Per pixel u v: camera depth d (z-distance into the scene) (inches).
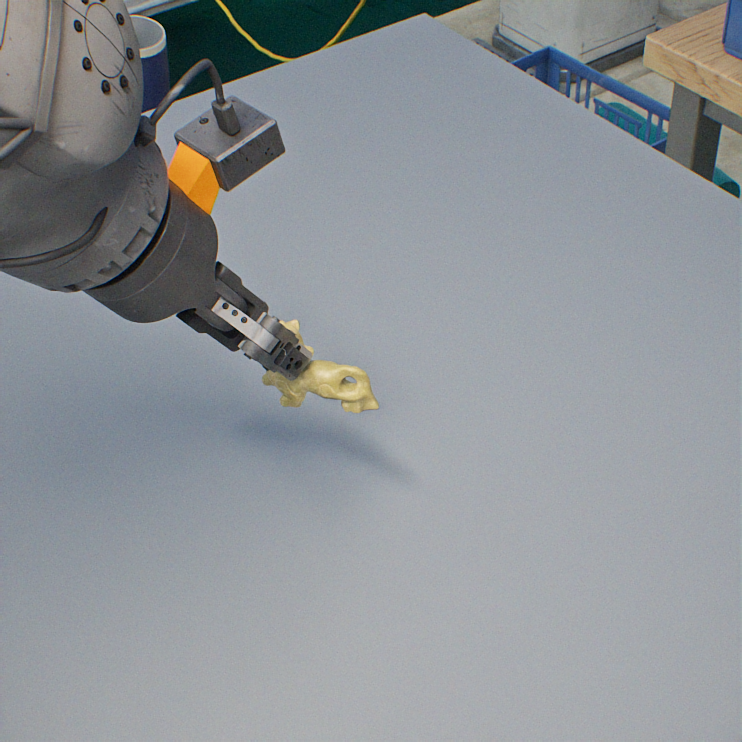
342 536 35.44
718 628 32.86
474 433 38.28
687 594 33.68
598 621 33.11
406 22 57.61
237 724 31.13
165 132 51.24
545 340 41.32
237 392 39.87
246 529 35.72
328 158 49.54
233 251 45.27
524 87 53.13
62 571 34.78
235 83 53.97
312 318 42.43
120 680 32.15
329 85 53.65
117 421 39.05
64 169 21.97
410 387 39.84
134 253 26.02
